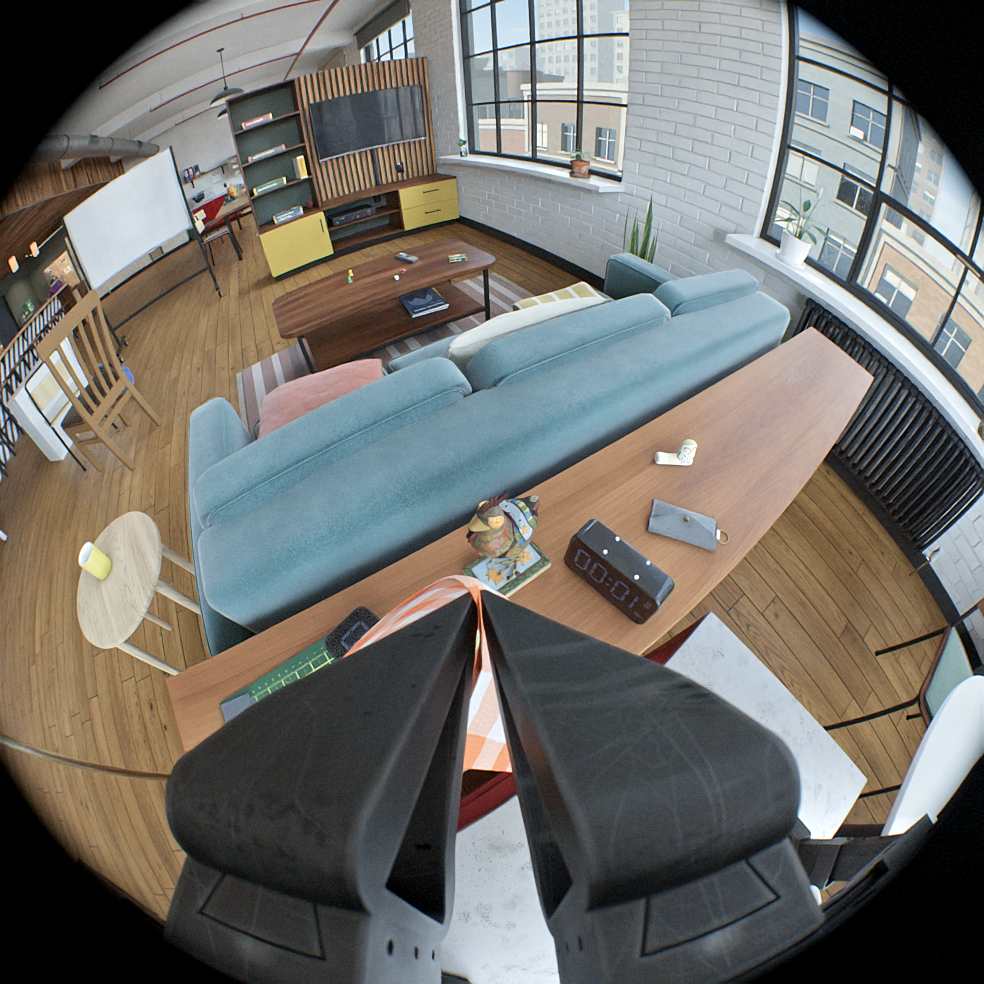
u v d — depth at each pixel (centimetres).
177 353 240.4
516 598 49.4
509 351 63.4
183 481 157.2
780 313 85.4
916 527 100.8
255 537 48.2
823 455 61.6
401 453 56.1
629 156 158.2
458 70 205.7
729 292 85.5
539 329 66.5
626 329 71.3
